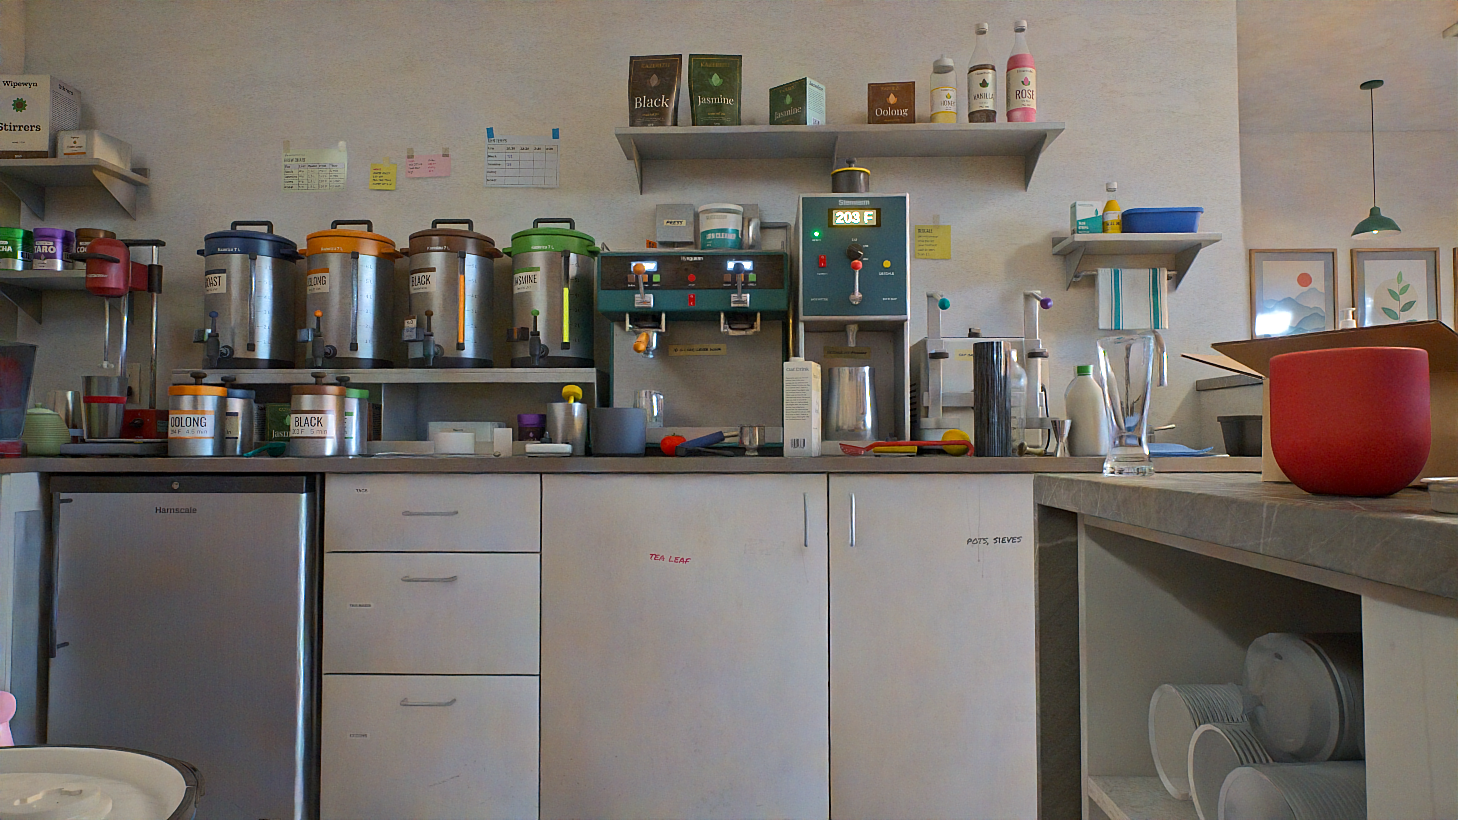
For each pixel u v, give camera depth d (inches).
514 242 93.44
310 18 102.99
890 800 73.06
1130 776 34.36
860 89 100.84
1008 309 99.48
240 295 92.63
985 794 72.85
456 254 92.33
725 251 85.92
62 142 96.51
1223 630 34.52
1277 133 230.44
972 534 73.62
